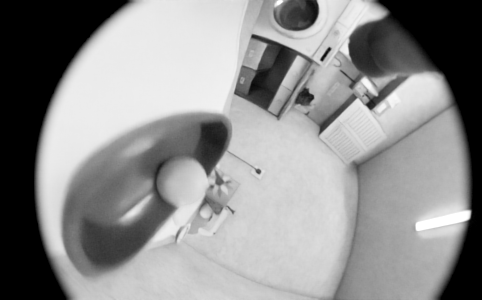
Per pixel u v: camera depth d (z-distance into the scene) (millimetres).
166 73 57
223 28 53
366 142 1007
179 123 70
